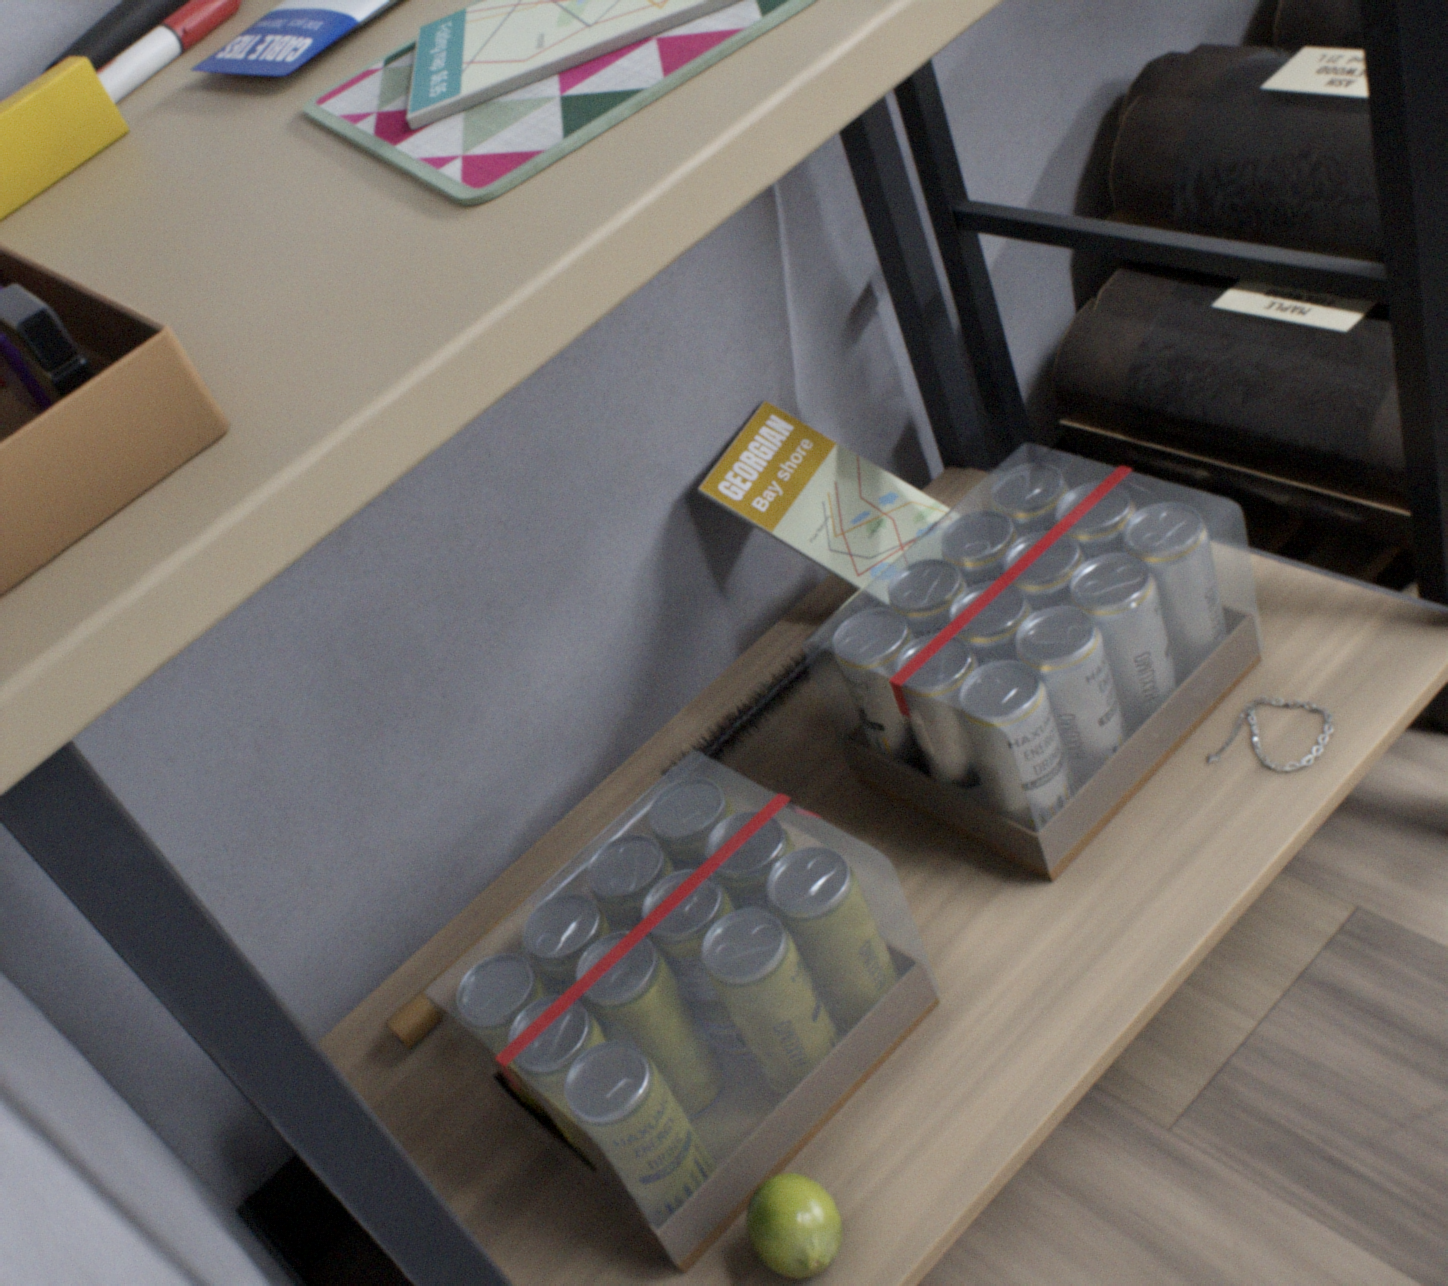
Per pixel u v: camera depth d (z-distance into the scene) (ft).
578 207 1.873
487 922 4.129
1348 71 4.364
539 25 2.258
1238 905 3.406
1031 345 5.098
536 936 3.420
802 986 3.220
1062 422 5.017
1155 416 4.738
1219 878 3.452
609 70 2.106
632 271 1.854
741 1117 3.444
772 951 3.170
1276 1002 4.009
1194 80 4.672
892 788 3.895
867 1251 3.140
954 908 3.642
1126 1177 3.829
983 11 2.052
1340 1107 3.766
